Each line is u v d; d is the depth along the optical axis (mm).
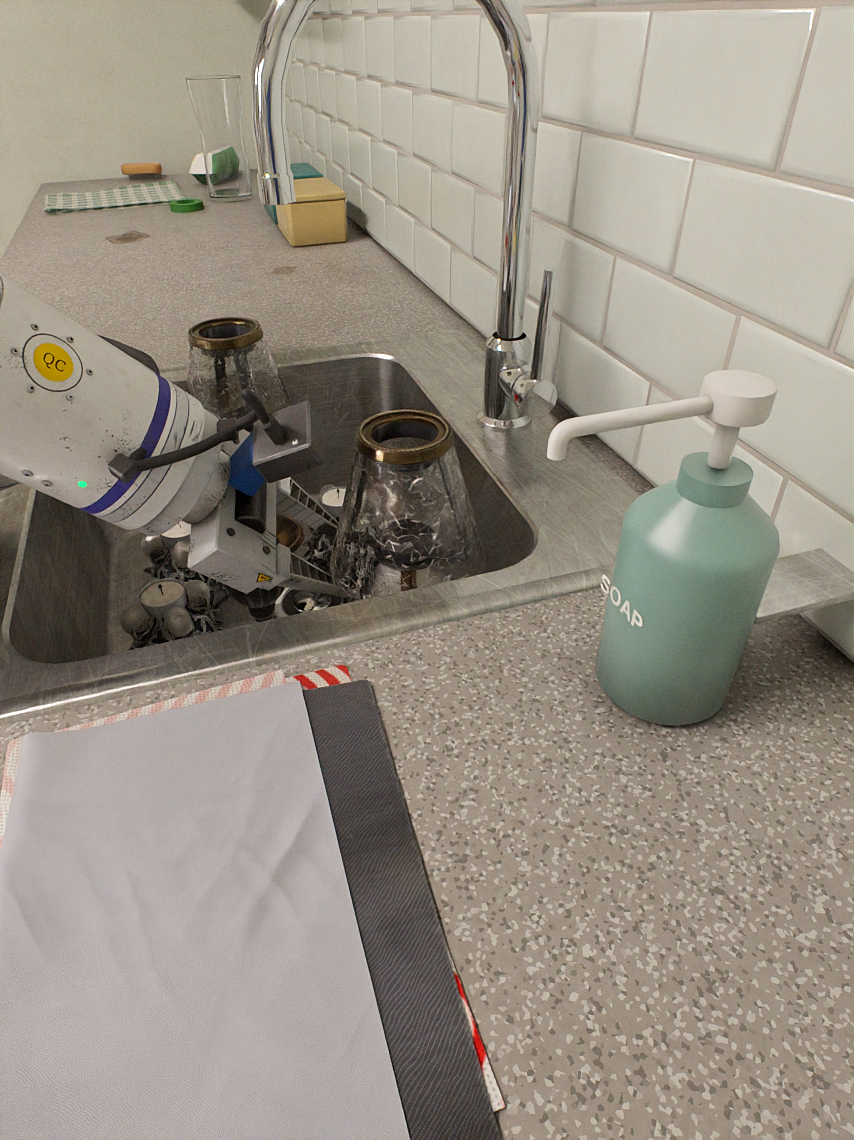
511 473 605
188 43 1704
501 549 609
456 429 675
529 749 381
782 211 403
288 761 371
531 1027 276
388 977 288
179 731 388
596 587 486
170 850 333
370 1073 261
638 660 372
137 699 413
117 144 1775
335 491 749
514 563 588
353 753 377
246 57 1753
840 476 402
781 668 424
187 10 1668
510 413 659
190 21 1681
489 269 805
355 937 300
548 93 611
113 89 1711
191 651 440
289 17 448
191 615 636
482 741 385
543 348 576
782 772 367
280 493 558
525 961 296
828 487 411
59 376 385
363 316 935
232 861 328
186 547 680
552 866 328
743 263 439
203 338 661
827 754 375
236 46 1735
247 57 1754
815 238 386
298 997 282
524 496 576
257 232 1313
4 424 378
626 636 372
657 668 367
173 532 697
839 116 359
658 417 299
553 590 480
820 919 307
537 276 696
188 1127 249
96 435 404
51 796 353
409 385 790
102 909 311
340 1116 251
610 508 560
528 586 483
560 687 415
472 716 399
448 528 515
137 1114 252
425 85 875
